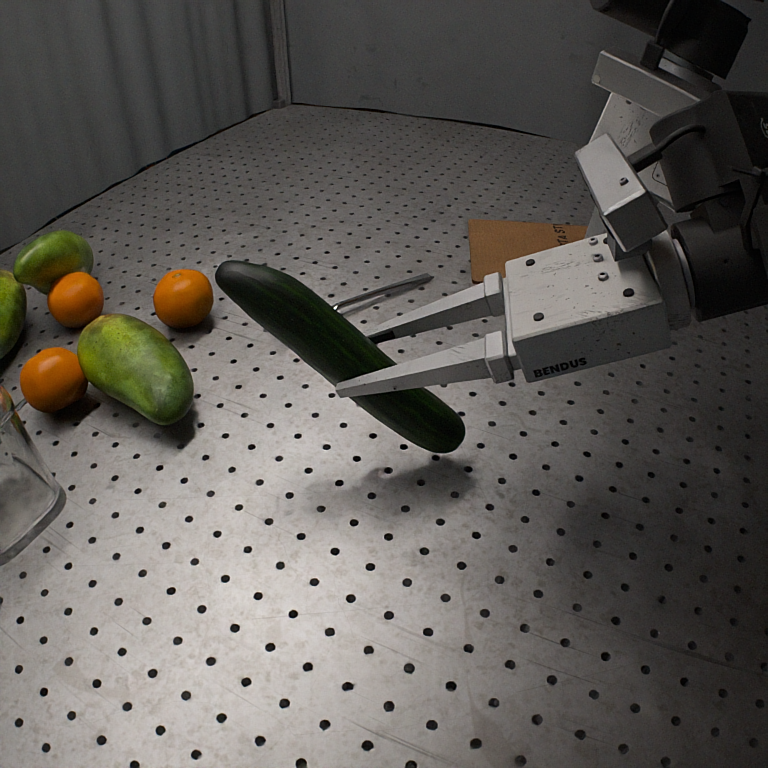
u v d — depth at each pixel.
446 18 0.931
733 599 0.325
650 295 0.286
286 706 0.300
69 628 0.318
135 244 0.694
